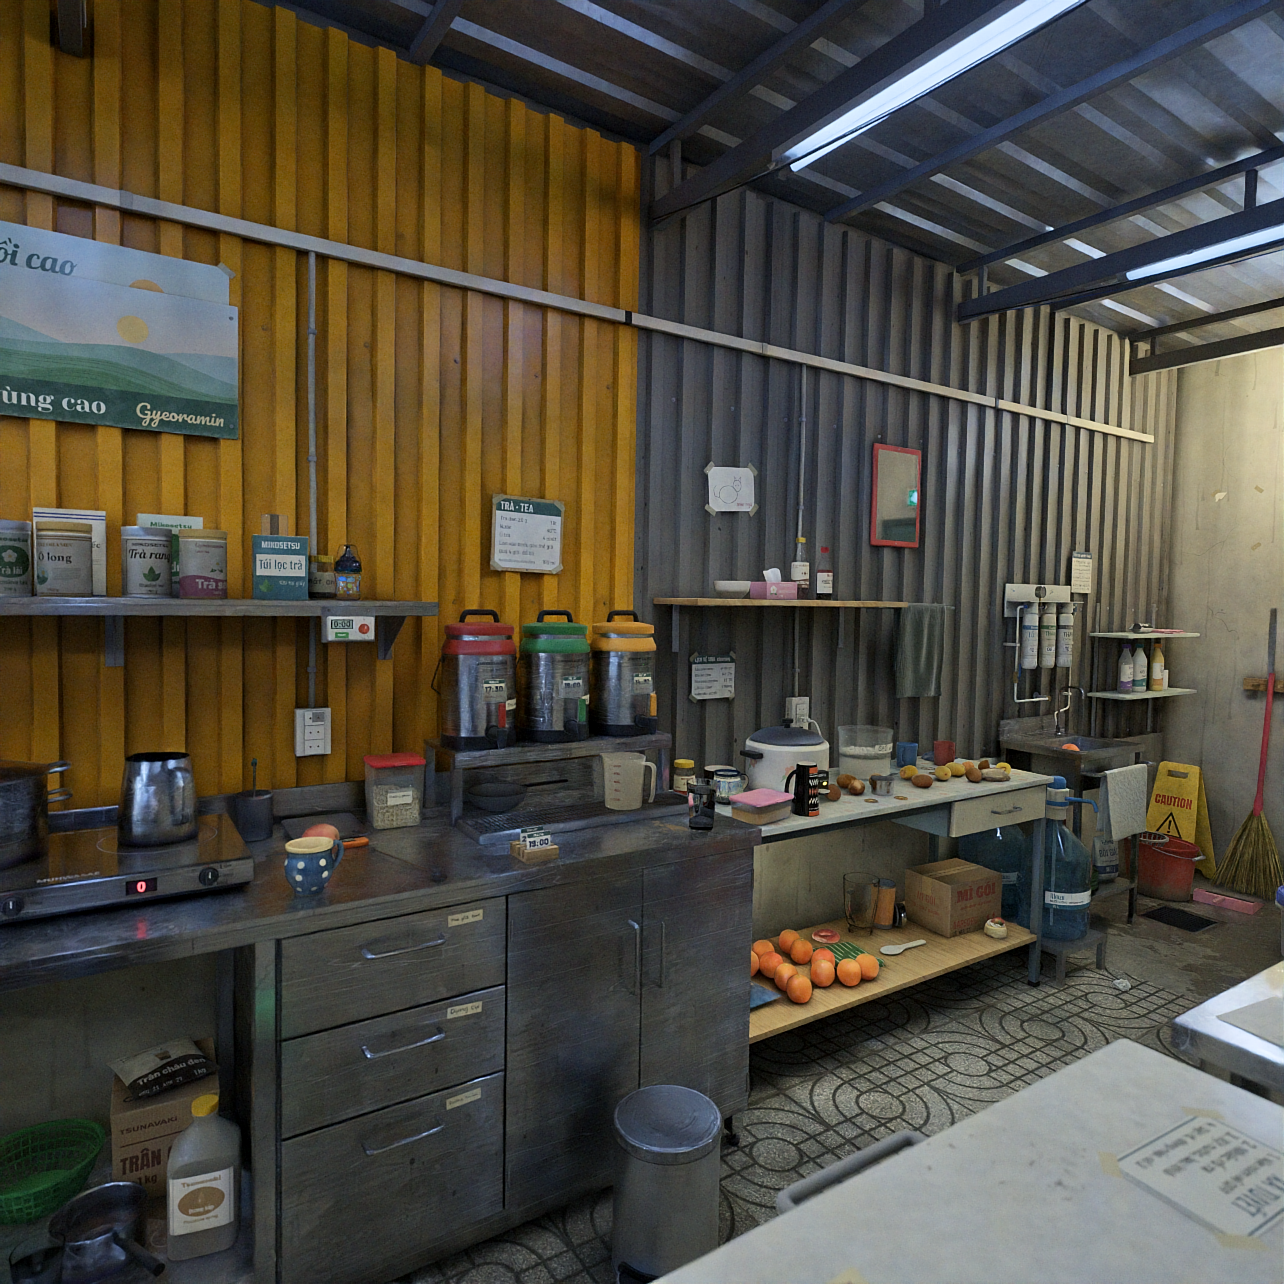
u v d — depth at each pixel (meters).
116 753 1.957
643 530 2.754
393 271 2.250
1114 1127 0.941
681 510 2.808
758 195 3.015
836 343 3.194
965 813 2.853
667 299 2.765
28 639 1.874
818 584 3.003
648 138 2.710
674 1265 1.712
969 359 3.600
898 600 3.450
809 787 2.492
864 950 2.957
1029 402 3.886
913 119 2.553
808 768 2.493
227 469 2.057
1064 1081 1.030
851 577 3.297
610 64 2.345
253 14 2.062
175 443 1.994
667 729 2.845
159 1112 1.749
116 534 1.937
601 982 1.938
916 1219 0.796
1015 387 3.822
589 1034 1.927
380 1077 1.664
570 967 1.891
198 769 2.072
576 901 1.891
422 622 2.341
